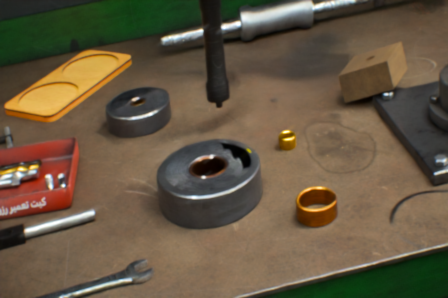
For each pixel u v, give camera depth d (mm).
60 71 1330
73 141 1092
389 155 1001
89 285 848
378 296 859
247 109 1153
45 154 1095
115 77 1306
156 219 949
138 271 869
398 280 858
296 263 846
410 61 1217
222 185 922
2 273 898
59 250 921
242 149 985
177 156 991
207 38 1077
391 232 870
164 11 1430
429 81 1154
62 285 866
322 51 1288
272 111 1138
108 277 856
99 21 1415
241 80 1236
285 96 1172
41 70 1370
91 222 961
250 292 817
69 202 990
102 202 995
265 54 1307
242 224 918
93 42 1423
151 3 1422
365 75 1097
